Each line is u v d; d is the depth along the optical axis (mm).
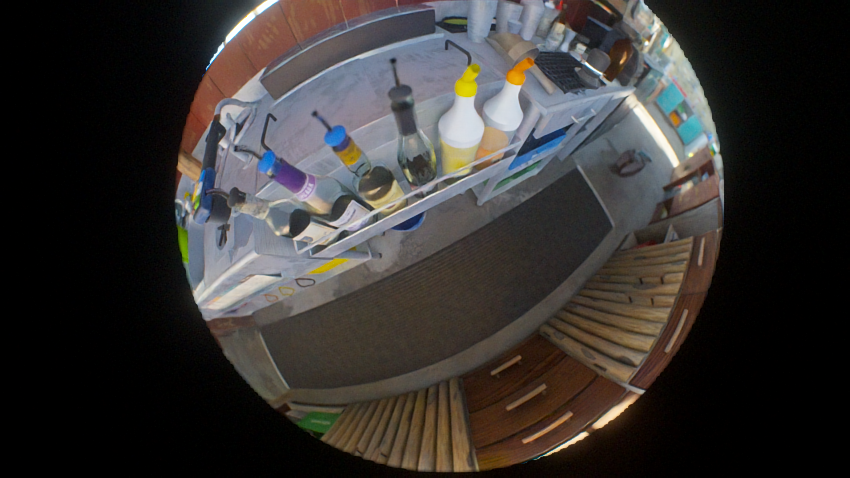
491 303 837
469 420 306
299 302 766
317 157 250
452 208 1027
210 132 115
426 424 314
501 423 249
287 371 522
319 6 235
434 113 318
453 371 688
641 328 258
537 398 299
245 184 221
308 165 250
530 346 617
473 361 714
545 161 917
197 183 88
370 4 321
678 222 487
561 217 1016
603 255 925
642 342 207
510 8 298
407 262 911
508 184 971
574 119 383
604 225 998
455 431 255
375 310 802
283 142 255
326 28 318
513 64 303
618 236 972
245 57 187
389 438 226
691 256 238
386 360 693
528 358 541
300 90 320
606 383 188
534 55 293
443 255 927
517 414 265
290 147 249
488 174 459
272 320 674
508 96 267
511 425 225
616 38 299
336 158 280
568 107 314
